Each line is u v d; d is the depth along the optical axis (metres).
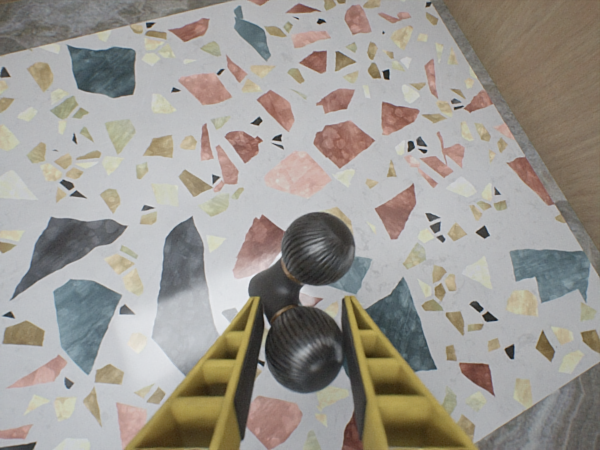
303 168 0.270
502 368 0.250
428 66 0.313
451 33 0.331
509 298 0.265
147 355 0.222
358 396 0.074
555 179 0.302
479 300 0.261
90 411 0.210
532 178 0.296
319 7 0.314
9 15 0.274
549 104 0.280
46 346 0.215
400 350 0.244
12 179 0.239
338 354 0.089
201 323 0.231
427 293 0.257
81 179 0.245
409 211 0.273
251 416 0.220
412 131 0.293
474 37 0.323
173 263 0.239
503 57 0.302
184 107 0.270
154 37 0.283
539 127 0.296
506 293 0.265
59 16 0.280
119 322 0.224
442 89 0.308
